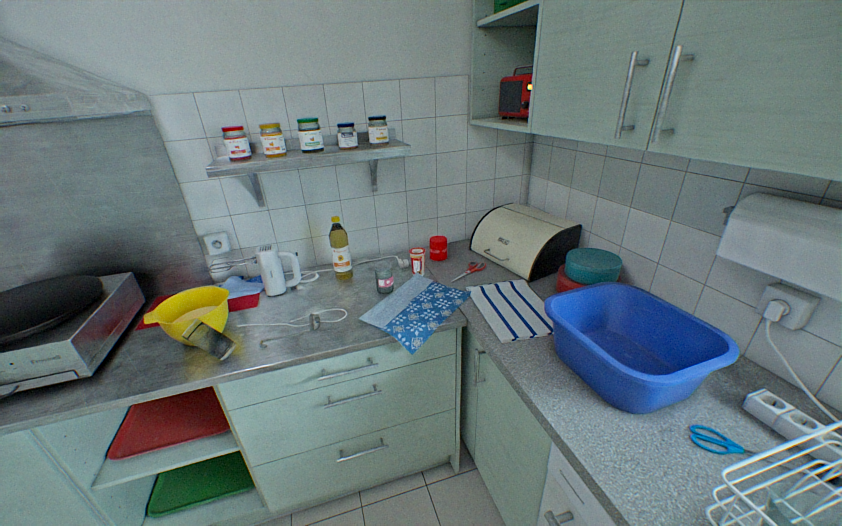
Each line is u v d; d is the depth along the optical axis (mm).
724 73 598
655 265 1152
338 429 1281
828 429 611
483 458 1386
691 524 602
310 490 1382
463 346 1375
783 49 522
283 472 1297
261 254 1293
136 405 1405
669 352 920
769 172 825
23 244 1248
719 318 990
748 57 563
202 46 1167
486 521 1433
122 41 1107
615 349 990
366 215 1572
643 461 705
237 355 1077
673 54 631
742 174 877
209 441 1252
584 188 1390
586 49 861
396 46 1326
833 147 491
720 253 835
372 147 1277
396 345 1186
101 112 879
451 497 1525
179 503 1398
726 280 955
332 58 1285
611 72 806
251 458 1223
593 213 1368
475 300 1256
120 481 1149
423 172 1560
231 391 1081
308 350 1077
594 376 846
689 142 672
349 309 1266
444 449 1511
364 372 1198
